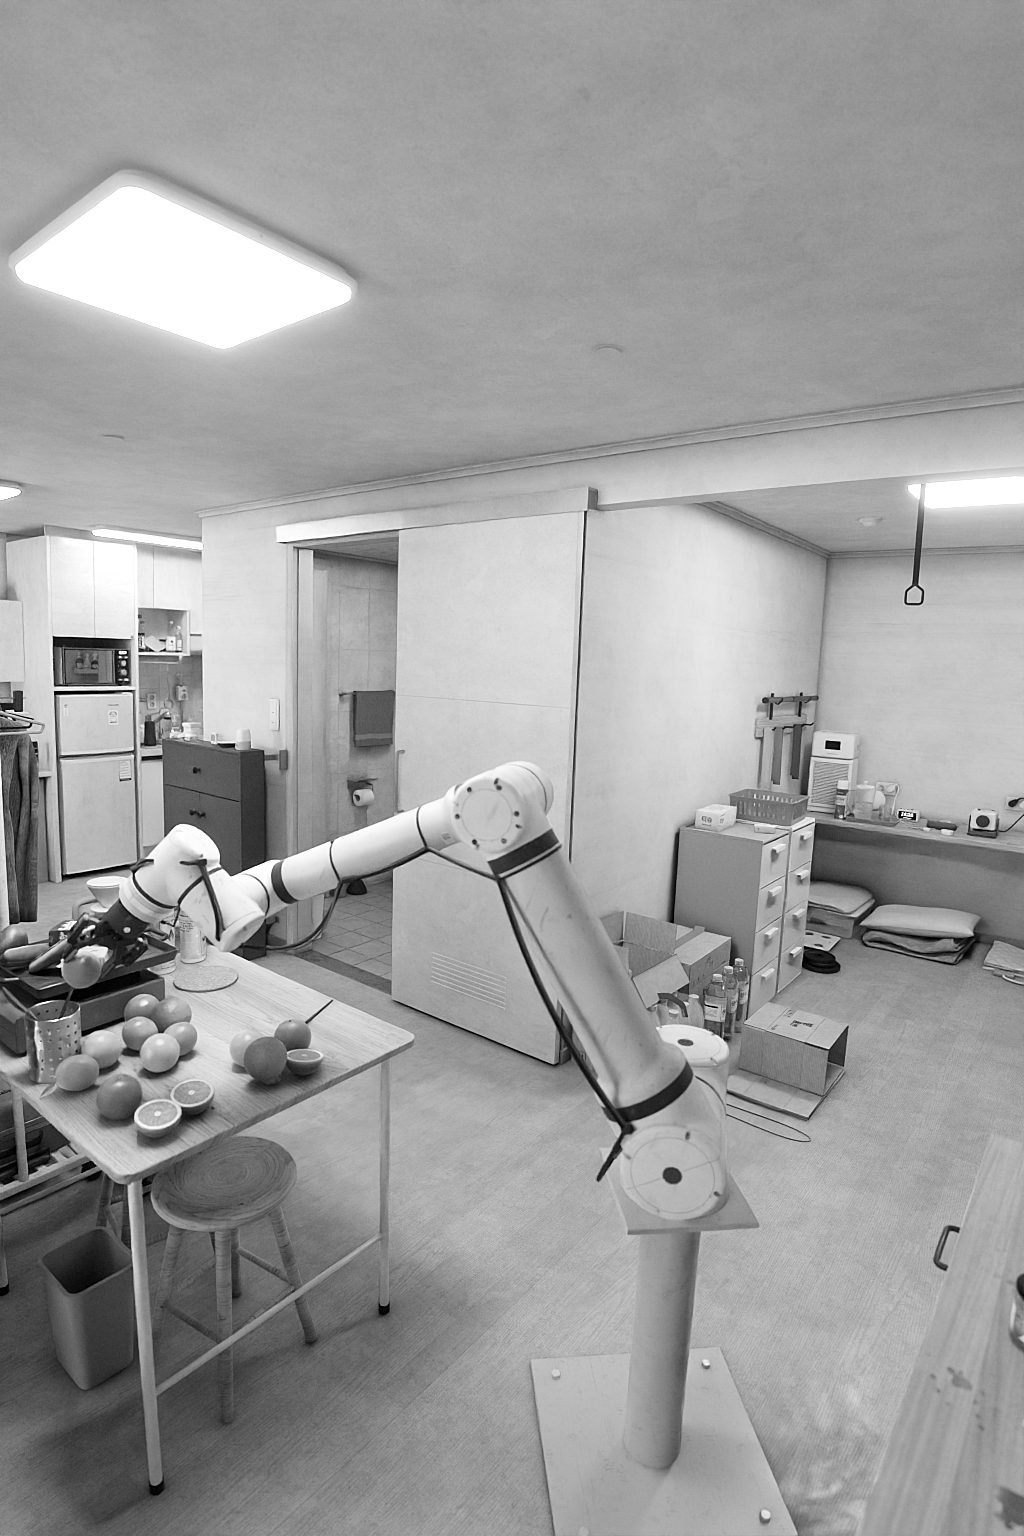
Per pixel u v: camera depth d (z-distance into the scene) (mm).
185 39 937
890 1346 1810
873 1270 2056
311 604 4003
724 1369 1732
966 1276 1075
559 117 1075
